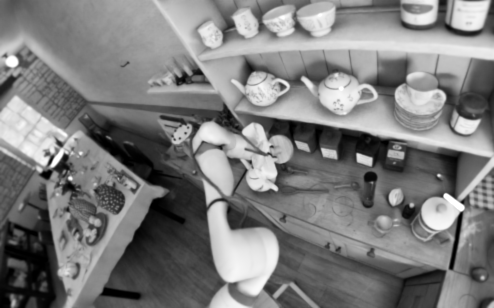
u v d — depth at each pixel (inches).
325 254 60.63
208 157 18.86
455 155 27.92
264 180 37.48
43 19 61.17
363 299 48.88
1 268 81.69
